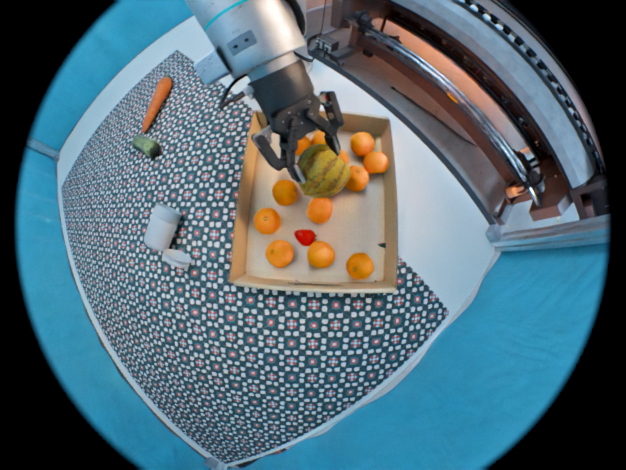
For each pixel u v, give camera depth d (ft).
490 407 0.501
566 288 0.532
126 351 1.297
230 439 1.188
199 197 1.520
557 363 0.326
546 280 0.735
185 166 1.561
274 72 0.557
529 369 0.465
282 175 1.533
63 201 1.531
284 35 0.455
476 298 1.380
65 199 1.535
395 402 1.130
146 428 0.935
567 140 1.287
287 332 1.381
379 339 1.372
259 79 0.577
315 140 1.398
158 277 1.424
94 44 1.018
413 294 1.420
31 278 0.675
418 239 1.482
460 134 4.545
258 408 1.270
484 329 1.022
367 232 1.475
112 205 1.515
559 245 0.718
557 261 0.724
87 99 1.665
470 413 0.579
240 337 1.368
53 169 1.563
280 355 1.353
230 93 1.673
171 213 1.306
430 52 5.105
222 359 1.337
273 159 0.821
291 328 1.386
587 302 0.328
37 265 0.833
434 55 5.085
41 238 1.015
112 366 1.210
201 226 1.483
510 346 0.709
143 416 1.037
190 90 1.697
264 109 0.700
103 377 0.994
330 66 1.738
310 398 1.294
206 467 0.970
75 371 0.691
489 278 1.349
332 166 0.952
